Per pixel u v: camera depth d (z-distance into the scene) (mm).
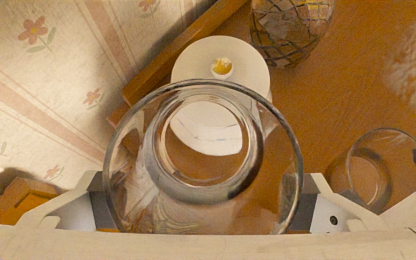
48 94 368
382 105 484
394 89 492
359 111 481
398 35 521
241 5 527
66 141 477
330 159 460
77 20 322
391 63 505
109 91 478
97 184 118
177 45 467
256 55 346
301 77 496
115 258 73
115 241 79
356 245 77
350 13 531
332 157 460
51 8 283
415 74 500
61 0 286
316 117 478
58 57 338
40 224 93
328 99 486
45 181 508
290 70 499
